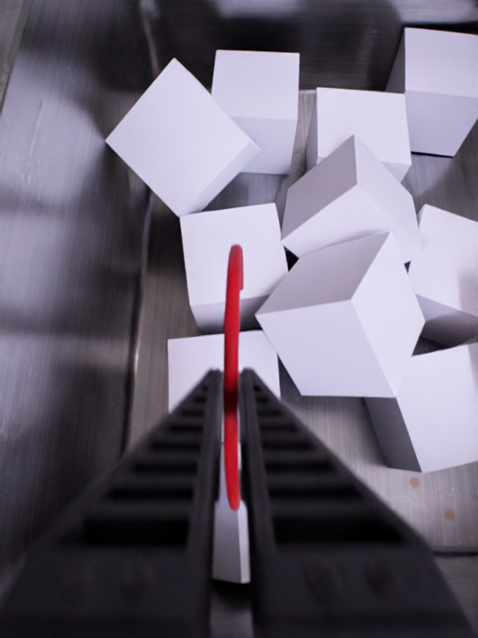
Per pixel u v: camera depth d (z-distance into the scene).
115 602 0.055
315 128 0.438
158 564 0.061
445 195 0.499
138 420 0.428
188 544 0.065
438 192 0.500
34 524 0.256
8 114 0.228
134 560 0.062
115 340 0.398
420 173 0.508
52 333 0.280
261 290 0.375
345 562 0.062
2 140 0.224
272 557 0.063
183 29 0.471
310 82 0.534
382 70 0.514
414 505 0.402
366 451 0.417
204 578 0.062
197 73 0.525
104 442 0.371
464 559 0.368
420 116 0.461
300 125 0.530
